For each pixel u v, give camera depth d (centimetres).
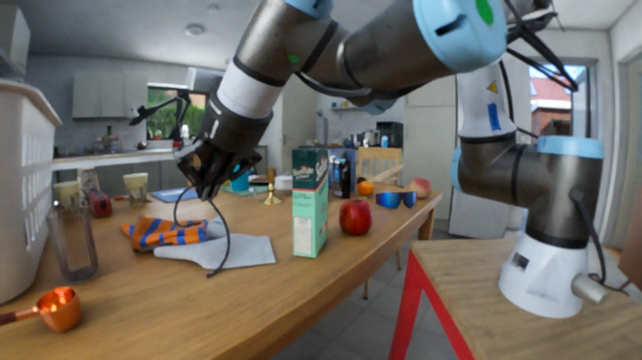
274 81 21.3
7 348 9.5
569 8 126.4
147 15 198.3
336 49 19.0
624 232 134.7
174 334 19.0
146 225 37.0
